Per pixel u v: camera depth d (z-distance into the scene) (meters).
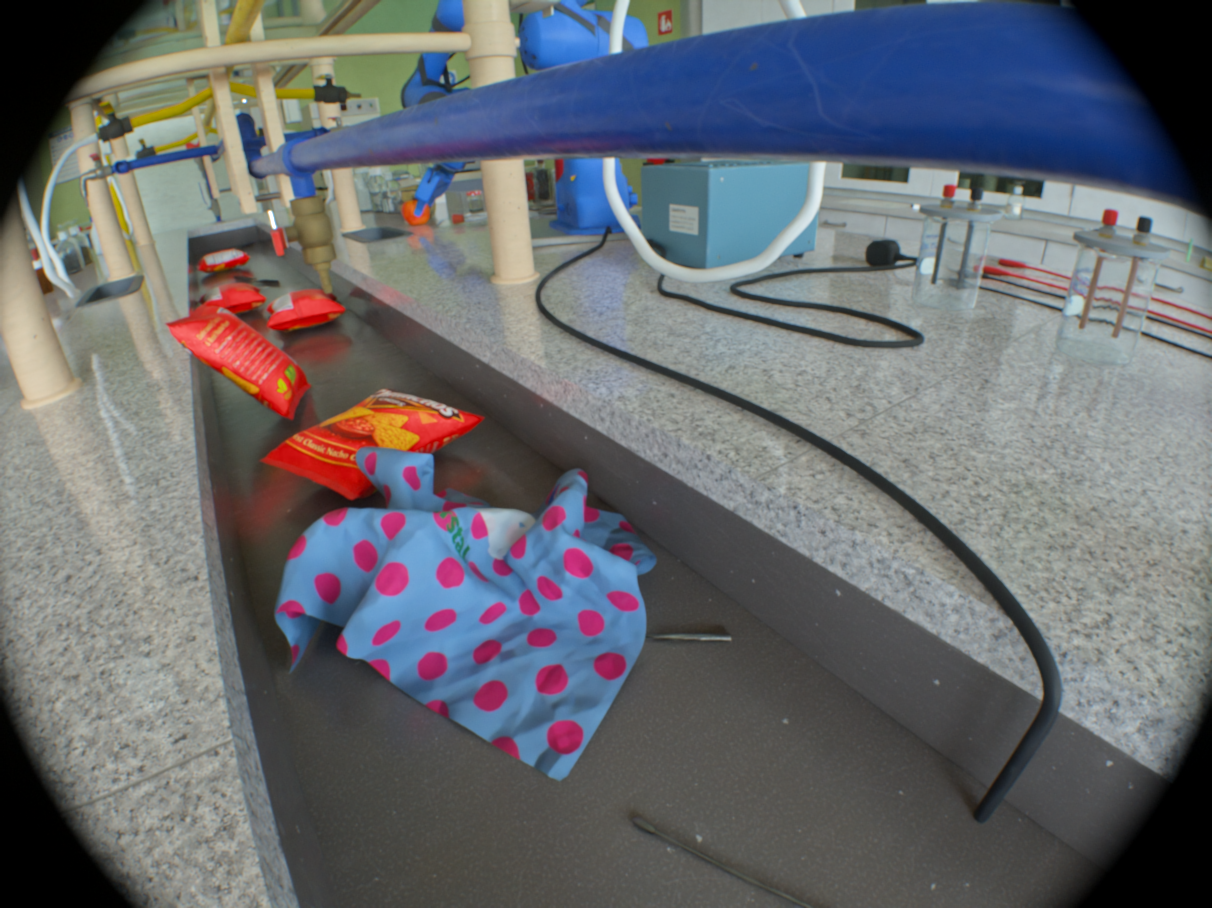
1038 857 0.216
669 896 0.223
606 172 0.565
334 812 0.258
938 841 0.231
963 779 0.255
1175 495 0.278
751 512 0.328
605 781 0.271
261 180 8.134
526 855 0.241
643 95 0.096
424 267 0.910
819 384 0.426
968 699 0.245
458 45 0.620
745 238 0.748
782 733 0.288
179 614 0.241
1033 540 0.257
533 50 0.928
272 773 0.220
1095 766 0.199
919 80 0.060
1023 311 0.579
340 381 0.759
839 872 0.225
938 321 0.552
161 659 0.217
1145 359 0.454
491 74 0.643
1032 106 0.052
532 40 0.917
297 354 0.876
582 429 0.465
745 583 0.355
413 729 0.300
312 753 0.286
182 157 1.042
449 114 0.160
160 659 0.217
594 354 0.507
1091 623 0.209
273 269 1.609
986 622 0.227
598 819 0.254
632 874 0.232
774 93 0.076
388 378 0.758
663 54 0.092
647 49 0.097
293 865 0.182
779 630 0.343
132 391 0.501
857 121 0.069
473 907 0.221
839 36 0.067
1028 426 0.355
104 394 0.501
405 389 0.721
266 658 0.340
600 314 0.617
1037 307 0.592
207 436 0.493
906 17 0.061
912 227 2.253
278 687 0.324
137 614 0.240
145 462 0.372
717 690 0.314
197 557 0.277
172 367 0.554
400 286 0.796
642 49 0.098
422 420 0.528
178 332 0.559
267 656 0.346
